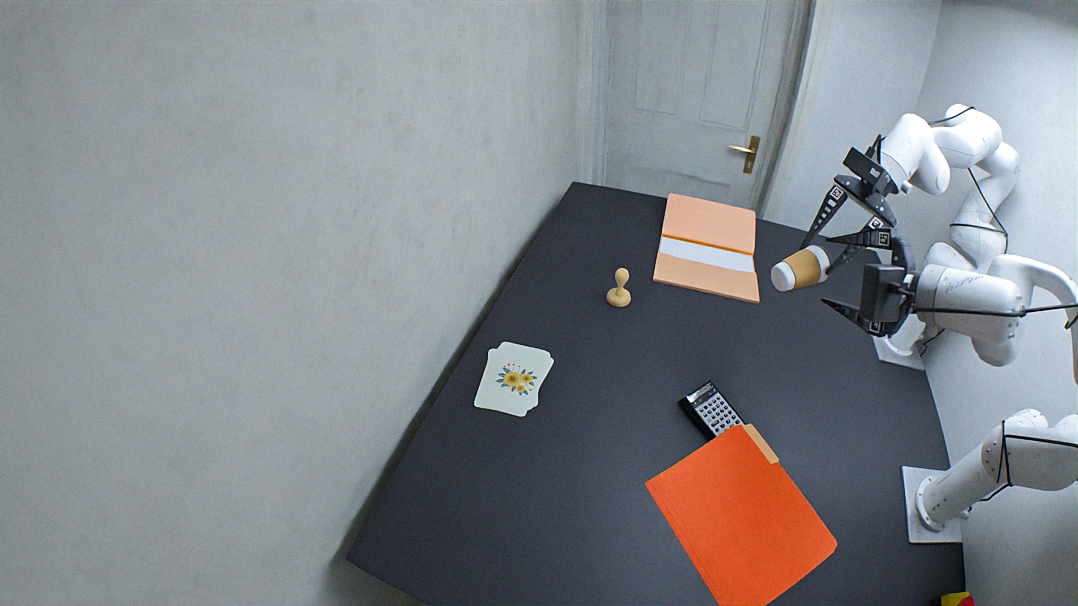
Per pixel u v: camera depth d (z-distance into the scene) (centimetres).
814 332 88.1
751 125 149.2
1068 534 17.7
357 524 65.9
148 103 20.7
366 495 68.1
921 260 90.9
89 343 19.4
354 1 39.4
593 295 98.9
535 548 55.7
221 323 34.8
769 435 68.7
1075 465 16.9
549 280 103.2
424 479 64.2
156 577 23.7
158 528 25.6
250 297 38.4
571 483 64.2
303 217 44.0
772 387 77.0
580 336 89.1
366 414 65.2
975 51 55.7
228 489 36.6
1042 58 30.7
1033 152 40.7
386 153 56.1
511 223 112.1
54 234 14.9
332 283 51.8
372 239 58.3
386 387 70.1
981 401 54.1
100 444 20.0
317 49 37.4
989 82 52.8
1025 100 40.3
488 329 90.8
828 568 47.6
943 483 46.4
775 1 111.6
